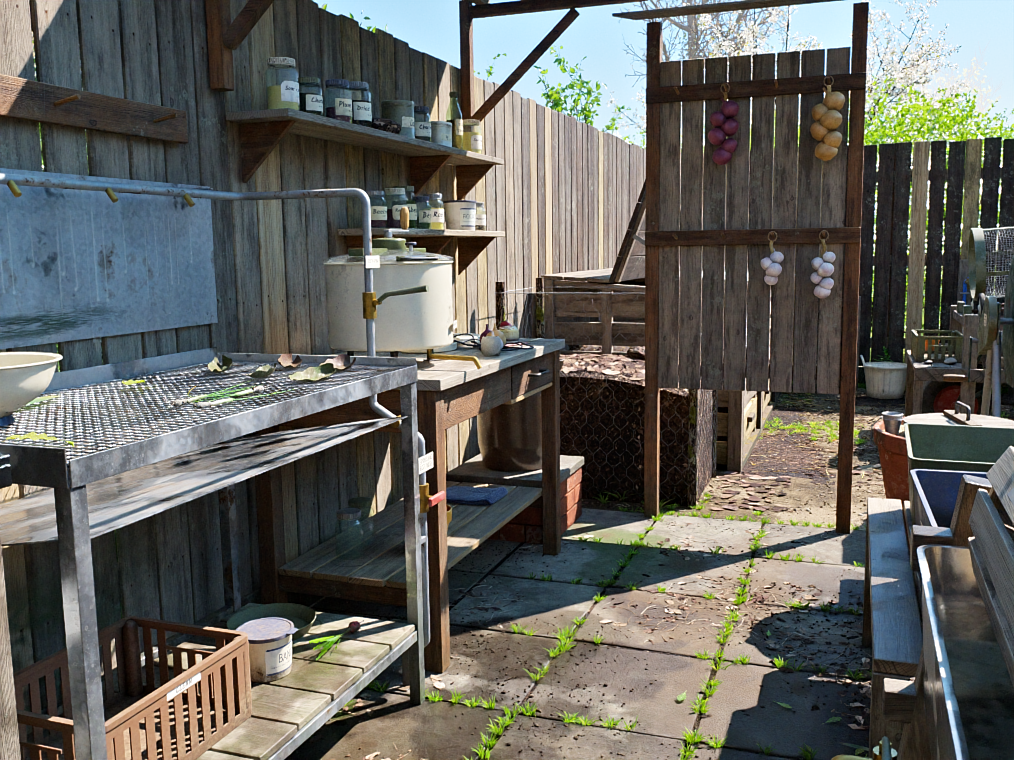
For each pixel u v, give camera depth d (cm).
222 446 225.8
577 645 271.7
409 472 229.5
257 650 201.8
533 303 506.1
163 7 232.2
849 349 363.3
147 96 228.0
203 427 153.6
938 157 723.3
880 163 737.6
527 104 485.9
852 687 243.7
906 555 217.0
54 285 202.3
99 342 216.0
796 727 223.8
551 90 990.2
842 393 366.3
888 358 735.5
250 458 193.2
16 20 192.2
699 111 371.4
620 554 351.6
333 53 307.2
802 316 368.7
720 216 374.1
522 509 330.5
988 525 113.5
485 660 262.7
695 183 375.6
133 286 224.4
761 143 365.2
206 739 175.5
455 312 408.5
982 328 404.2
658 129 376.5
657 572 331.7
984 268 520.3
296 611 239.5
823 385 369.5
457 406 260.8
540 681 249.7
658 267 384.0
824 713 230.3
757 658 261.6
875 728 164.5
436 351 304.3
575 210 574.5
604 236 642.9
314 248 300.3
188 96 241.9
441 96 386.7
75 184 192.9
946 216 727.0
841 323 364.4
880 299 750.8
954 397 551.5
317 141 299.8
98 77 213.1
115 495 171.1
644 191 474.0
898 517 247.2
